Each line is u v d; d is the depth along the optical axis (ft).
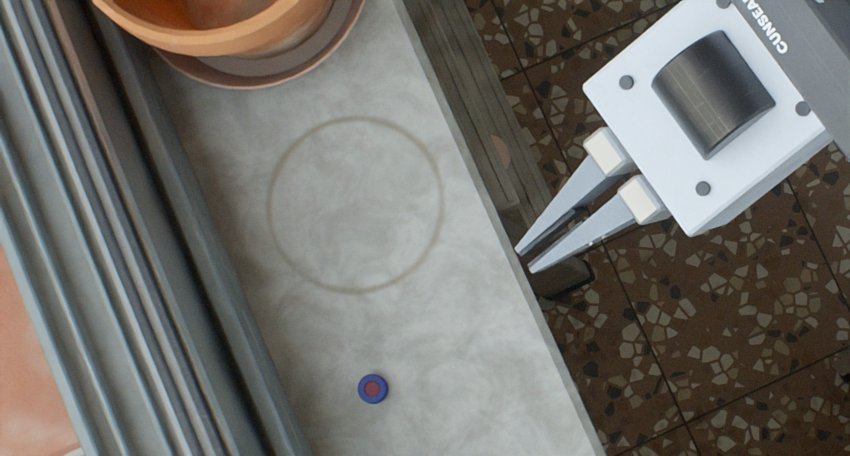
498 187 4.396
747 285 5.911
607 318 5.887
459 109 4.426
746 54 2.250
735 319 5.892
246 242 2.610
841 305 5.904
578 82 6.018
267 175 2.627
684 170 2.292
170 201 2.469
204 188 2.623
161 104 2.594
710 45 2.229
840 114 1.990
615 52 6.037
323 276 2.604
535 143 5.981
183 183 2.492
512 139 5.196
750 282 5.913
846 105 1.983
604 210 2.379
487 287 2.604
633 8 6.063
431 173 2.631
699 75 2.219
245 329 2.468
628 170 2.411
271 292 2.599
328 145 2.636
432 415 2.572
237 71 2.640
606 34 6.047
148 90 2.538
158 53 2.581
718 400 5.847
